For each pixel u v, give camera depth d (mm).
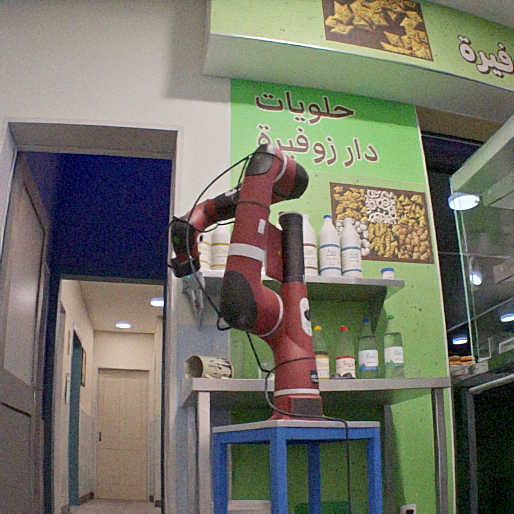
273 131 2988
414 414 2650
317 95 3132
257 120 2990
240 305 1515
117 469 8790
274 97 3063
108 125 2794
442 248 4880
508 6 3111
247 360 2565
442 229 4480
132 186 5314
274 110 3034
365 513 2442
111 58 2929
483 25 3223
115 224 5156
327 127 3074
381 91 3164
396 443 2583
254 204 1572
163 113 2883
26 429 3180
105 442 8879
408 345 2761
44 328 4582
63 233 5017
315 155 2997
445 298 7510
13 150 2871
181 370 2486
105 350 9272
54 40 2895
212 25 2719
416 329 2798
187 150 2843
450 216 4243
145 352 9414
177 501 2294
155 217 5264
